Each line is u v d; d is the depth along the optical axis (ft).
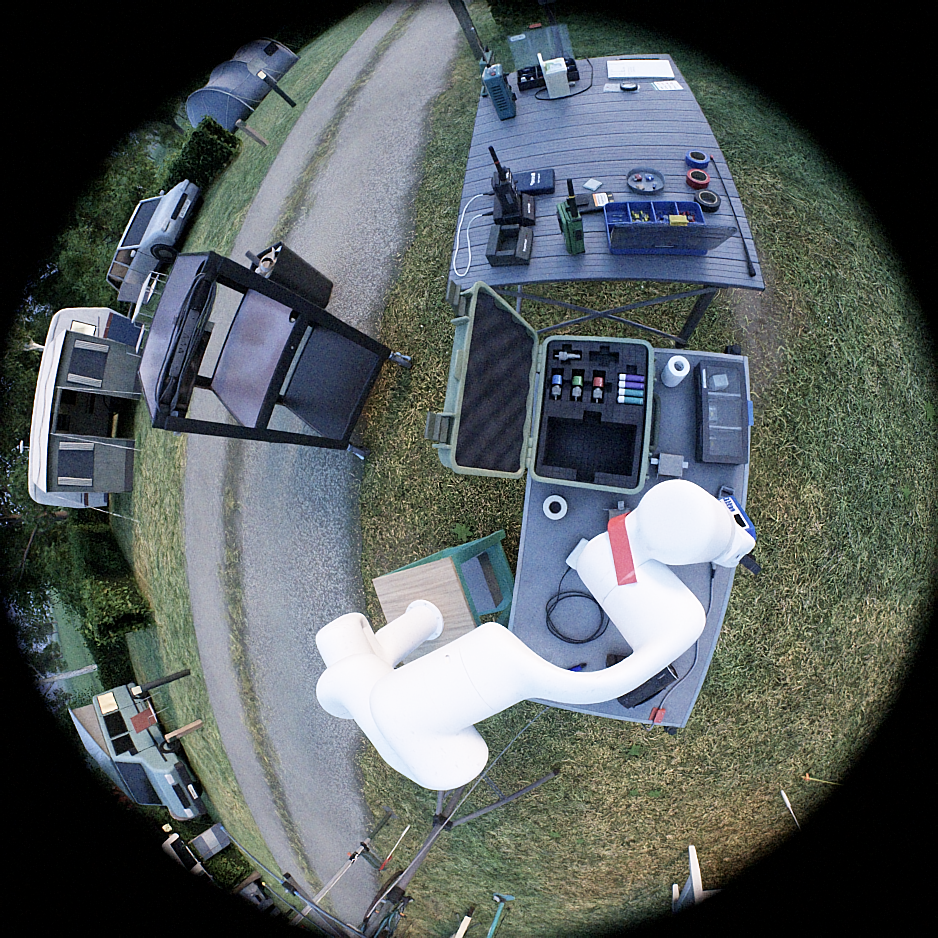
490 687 0.738
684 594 0.699
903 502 1.933
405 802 5.020
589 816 3.475
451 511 4.669
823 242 2.293
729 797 2.568
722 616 1.655
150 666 15.788
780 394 2.856
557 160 1.770
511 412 1.793
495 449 1.707
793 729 2.359
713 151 1.261
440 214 4.946
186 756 14.692
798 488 2.754
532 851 3.781
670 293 3.438
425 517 4.833
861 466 2.308
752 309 2.958
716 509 0.679
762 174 2.559
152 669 15.428
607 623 1.949
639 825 3.090
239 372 3.612
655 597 0.712
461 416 1.454
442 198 4.951
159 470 10.969
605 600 0.831
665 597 0.701
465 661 0.792
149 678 17.187
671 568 1.832
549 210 1.809
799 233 2.430
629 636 0.741
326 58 10.116
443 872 4.543
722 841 2.336
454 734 0.764
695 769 2.926
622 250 1.571
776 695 2.588
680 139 1.354
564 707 2.061
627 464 1.935
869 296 2.035
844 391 2.411
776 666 2.672
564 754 3.792
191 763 14.166
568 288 3.976
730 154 2.740
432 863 4.730
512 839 3.982
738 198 1.247
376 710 0.774
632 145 1.522
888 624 1.877
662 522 0.735
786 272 2.667
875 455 2.193
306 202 6.973
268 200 8.309
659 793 3.073
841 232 2.092
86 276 17.508
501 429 1.739
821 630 2.434
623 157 1.560
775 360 2.865
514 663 0.743
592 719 3.680
